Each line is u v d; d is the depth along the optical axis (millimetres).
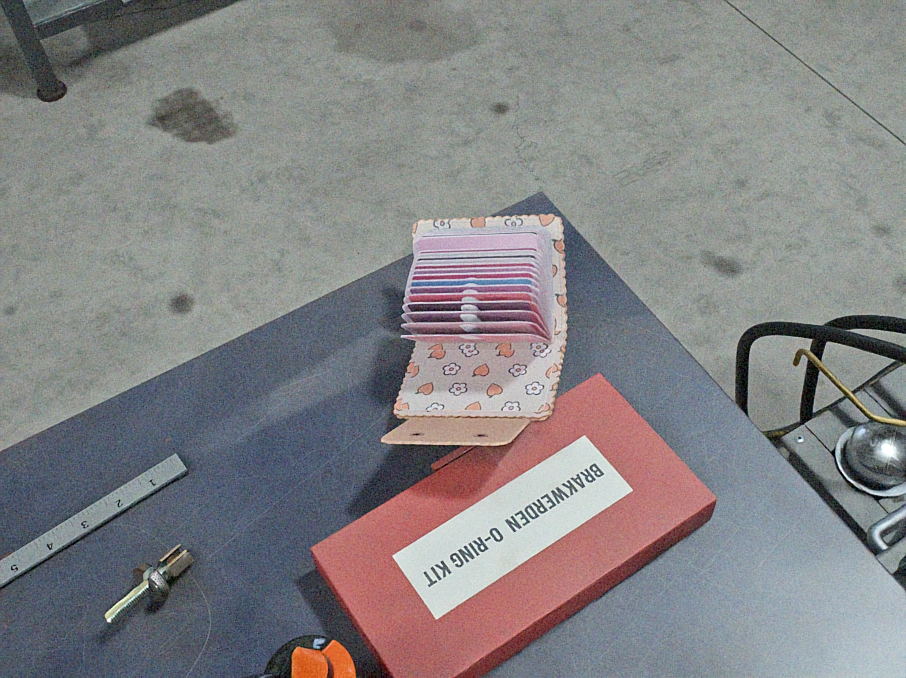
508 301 723
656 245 2184
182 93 2535
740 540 700
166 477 743
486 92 2481
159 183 2365
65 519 736
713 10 2608
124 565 713
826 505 711
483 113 2440
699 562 693
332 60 2576
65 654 680
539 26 2609
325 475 745
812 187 2254
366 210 2284
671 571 690
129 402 790
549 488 696
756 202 2238
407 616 651
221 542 719
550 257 767
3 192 2375
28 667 676
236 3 2726
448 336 736
